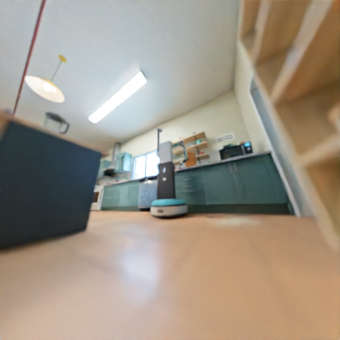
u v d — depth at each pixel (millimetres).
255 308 218
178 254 448
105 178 4658
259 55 584
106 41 1732
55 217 771
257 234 641
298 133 454
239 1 1433
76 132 3878
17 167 664
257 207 1378
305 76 403
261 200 1328
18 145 683
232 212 1504
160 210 1316
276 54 583
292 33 510
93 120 3285
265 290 258
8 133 657
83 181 967
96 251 512
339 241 326
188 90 2570
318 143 416
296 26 489
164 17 1531
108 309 230
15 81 2223
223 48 1876
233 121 2376
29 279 336
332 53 340
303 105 470
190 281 298
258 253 427
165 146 1784
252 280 291
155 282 300
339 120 372
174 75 2248
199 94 2681
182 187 1956
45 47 1767
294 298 235
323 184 383
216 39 1766
